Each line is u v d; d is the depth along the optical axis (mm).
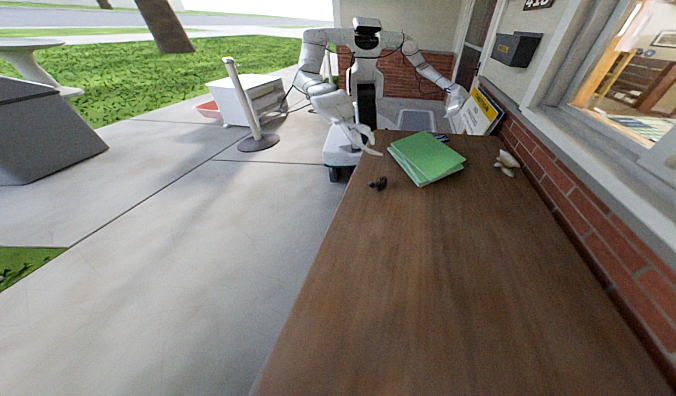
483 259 441
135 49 4096
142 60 3443
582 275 430
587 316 367
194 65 3471
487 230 506
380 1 2262
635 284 387
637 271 386
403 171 679
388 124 1548
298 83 779
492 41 1284
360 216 510
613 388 293
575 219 534
